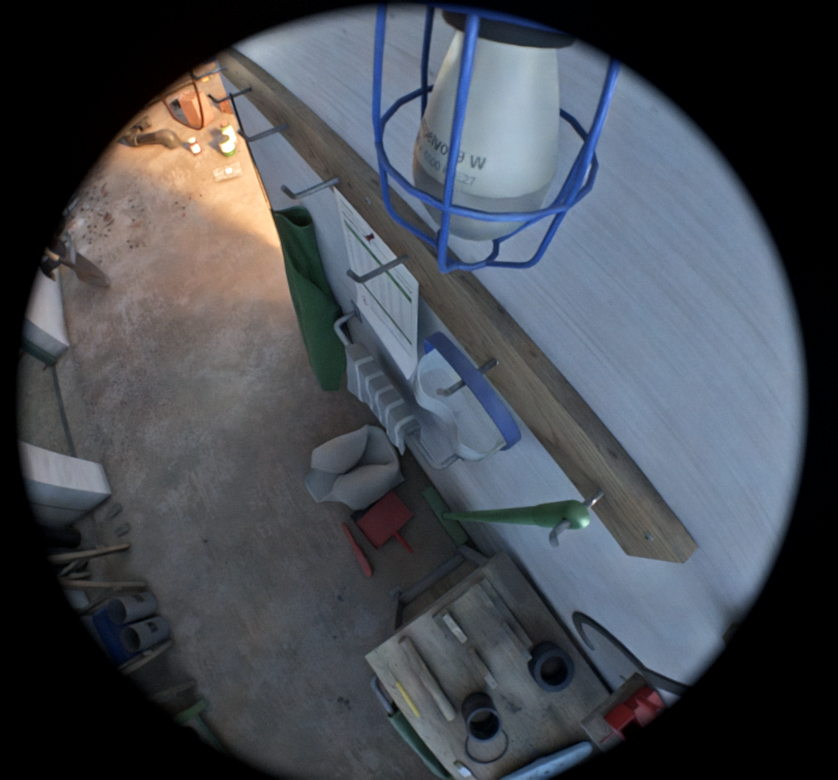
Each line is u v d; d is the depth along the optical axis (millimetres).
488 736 736
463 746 791
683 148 127
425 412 931
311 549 1687
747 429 175
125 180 2541
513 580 927
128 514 1719
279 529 1714
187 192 2449
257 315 2094
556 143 115
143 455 1821
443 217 115
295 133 479
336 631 1571
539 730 801
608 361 252
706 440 207
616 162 161
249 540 1695
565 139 177
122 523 1703
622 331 224
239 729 1405
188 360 2001
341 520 1731
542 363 314
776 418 154
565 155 183
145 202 2433
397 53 237
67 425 1866
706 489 227
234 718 1423
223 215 2359
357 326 1083
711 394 187
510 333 323
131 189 2495
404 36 218
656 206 157
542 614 899
